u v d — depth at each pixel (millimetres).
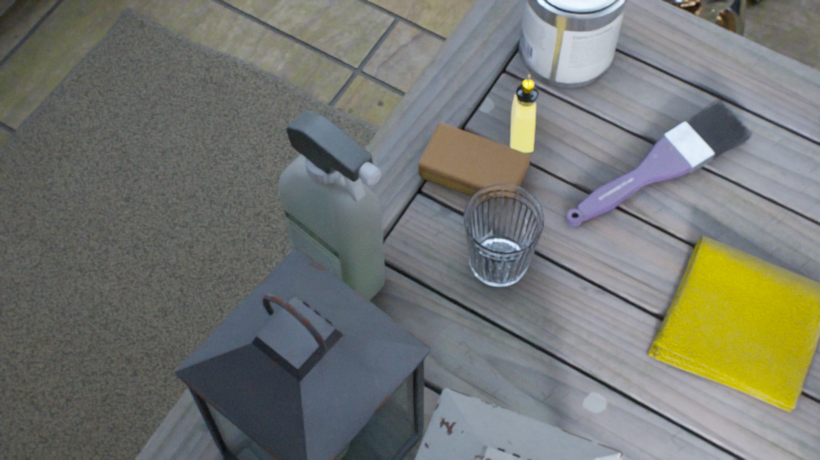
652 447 1186
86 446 1959
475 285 1273
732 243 1291
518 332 1248
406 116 1374
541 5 1284
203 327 2054
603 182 1330
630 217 1308
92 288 2093
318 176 1077
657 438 1191
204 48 2326
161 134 2240
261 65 2318
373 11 2375
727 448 1187
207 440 1197
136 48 2329
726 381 1213
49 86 2302
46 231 2147
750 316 1244
